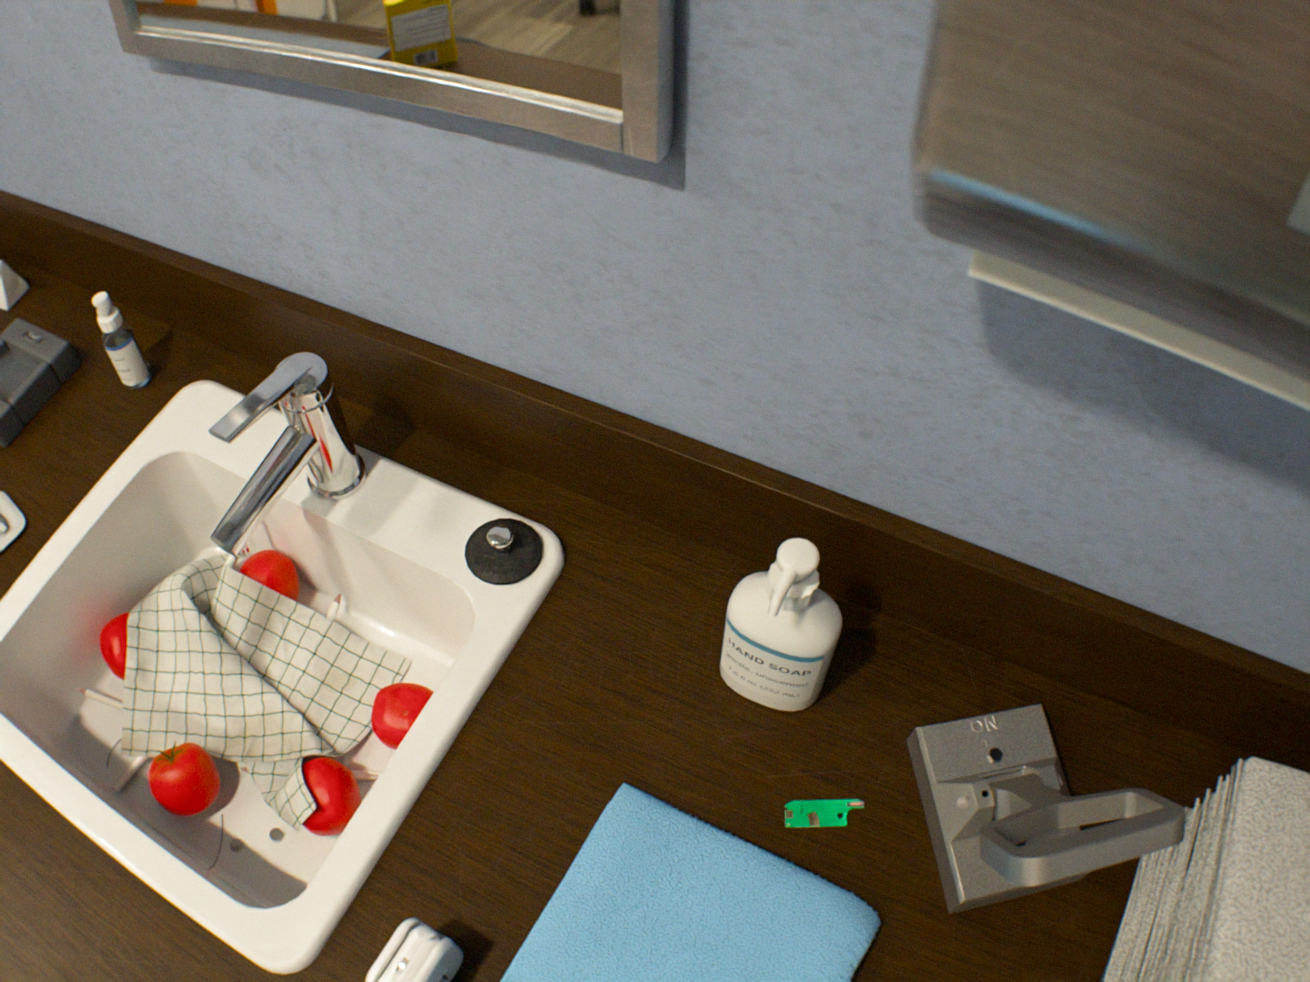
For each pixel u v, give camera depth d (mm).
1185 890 488
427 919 594
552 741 677
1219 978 404
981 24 277
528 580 750
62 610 765
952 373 564
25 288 984
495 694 699
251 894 714
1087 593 632
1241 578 561
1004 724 651
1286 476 489
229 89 662
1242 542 541
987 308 518
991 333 529
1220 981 403
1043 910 590
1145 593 615
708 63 485
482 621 728
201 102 687
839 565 717
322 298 810
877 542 678
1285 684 580
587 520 794
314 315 800
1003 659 709
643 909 584
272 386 686
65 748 781
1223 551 554
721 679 708
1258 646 595
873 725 683
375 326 790
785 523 710
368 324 792
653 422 729
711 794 653
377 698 779
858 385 607
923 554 664
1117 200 298
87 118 774
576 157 574
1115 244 312
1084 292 390
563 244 634
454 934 588
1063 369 522
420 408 825
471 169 619
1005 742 642
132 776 774
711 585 757
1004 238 356
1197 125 263
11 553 766
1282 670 587
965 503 638
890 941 584
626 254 616
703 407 691
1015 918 588
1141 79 263
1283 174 258
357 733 806
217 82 662
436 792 651
